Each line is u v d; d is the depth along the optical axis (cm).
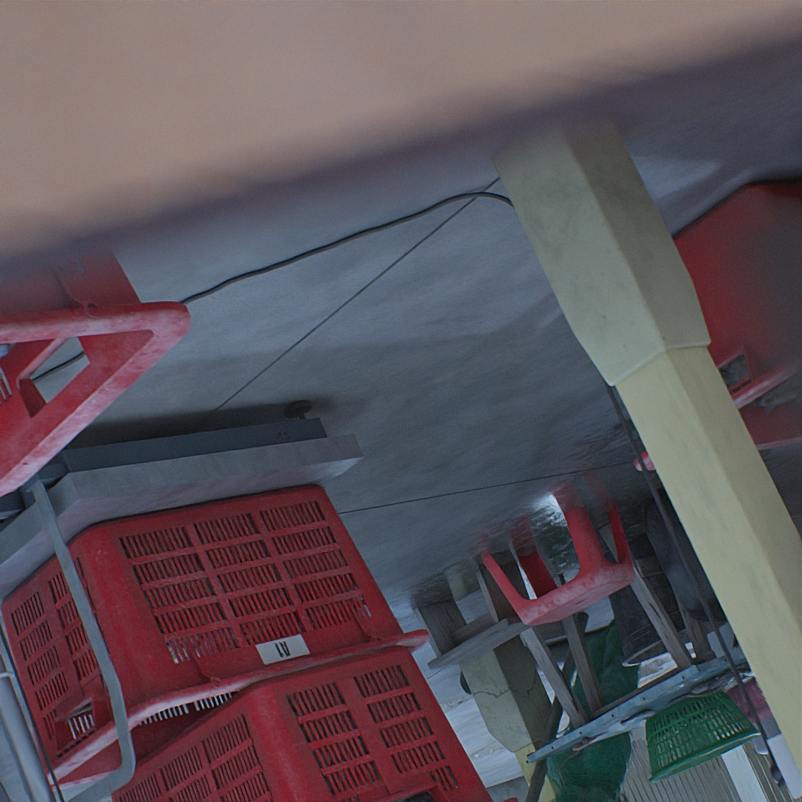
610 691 652.5
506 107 7.1
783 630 262.9
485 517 500.6
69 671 328.5
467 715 834.0
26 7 6.6
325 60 6.8
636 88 7.4
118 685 305.3
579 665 606.9
